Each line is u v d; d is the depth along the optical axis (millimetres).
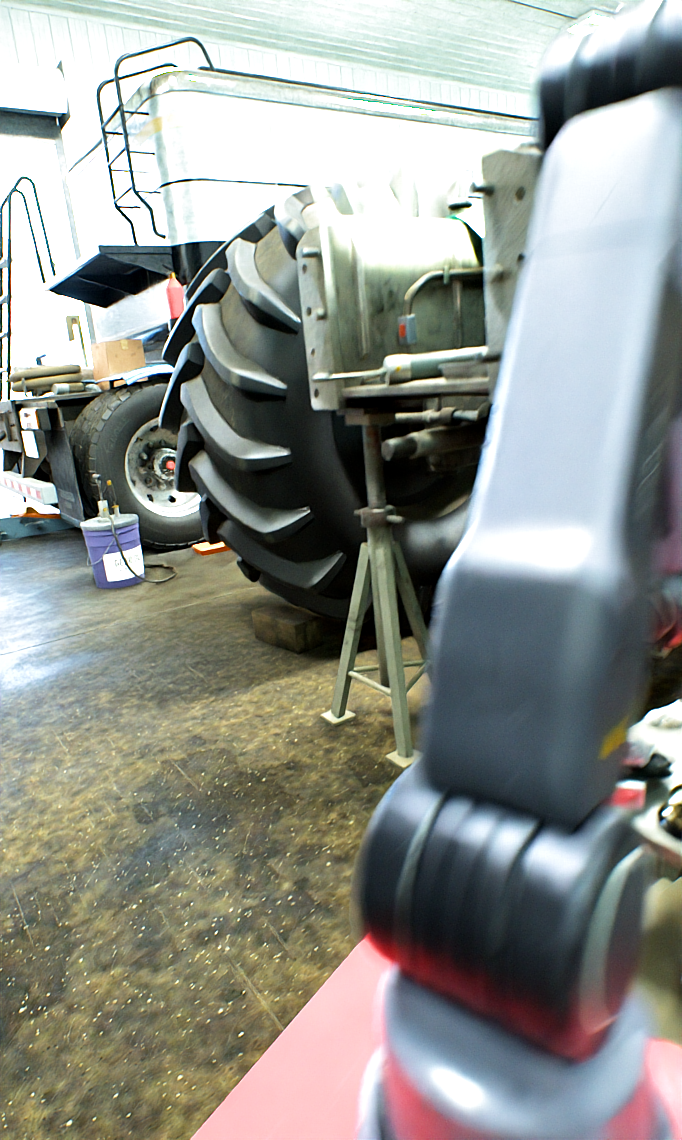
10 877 1585
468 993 259
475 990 256
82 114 9057
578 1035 240
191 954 1319
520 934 243
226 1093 1053
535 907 243
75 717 2354
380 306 1786
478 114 5465
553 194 312
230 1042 1135
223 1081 1072
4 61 8131
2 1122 1043
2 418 4827
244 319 2278
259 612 2862
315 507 2406
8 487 5157
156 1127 1015
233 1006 1200
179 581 3905
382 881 279
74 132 9041
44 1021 1207
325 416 2384
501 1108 262
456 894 260
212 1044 1134
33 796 1904
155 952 1332
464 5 9536
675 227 288
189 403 2395
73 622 3367
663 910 1028
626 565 267
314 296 1737
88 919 1434
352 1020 631
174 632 3088
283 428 2294
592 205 299
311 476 2372
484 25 10203
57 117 8875
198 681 2546
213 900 1452
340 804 1734
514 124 5657
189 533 4663
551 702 256
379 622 1976
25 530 5536
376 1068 354
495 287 1267
